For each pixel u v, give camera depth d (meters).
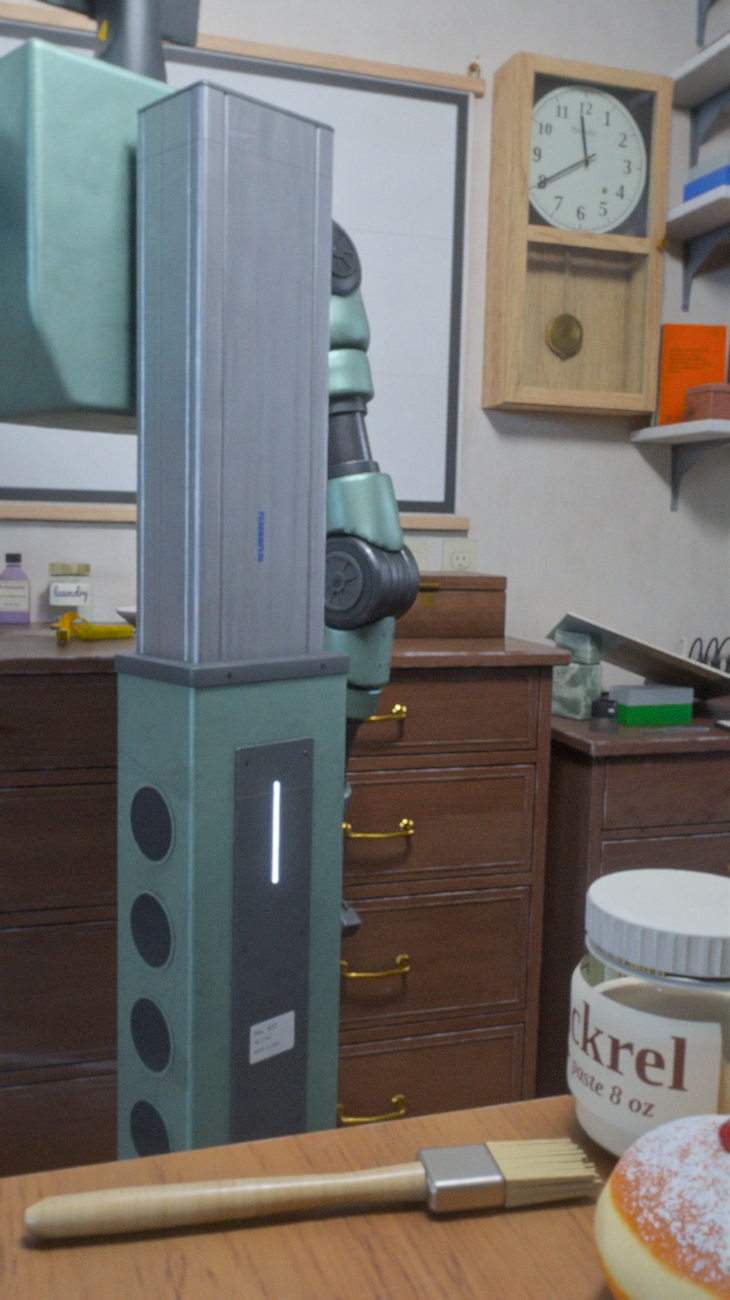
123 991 0.918
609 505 2.099
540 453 2.043
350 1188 0.362
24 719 1.350
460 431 1.974
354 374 1.117
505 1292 0.327
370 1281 0.330
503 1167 0.372
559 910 1.746
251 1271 0.333
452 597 1.672
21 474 1.757
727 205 1.854
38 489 1.767
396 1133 0.411
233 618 0.858
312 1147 0.401
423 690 1.506
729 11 2.057
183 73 1.762
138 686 0.874
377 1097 1.555
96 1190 0.372
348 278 1.130
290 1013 0.918
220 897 0.857
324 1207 0.366
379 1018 1.540
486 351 1.971
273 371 0.862
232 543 0.850
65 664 1.336
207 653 0.844
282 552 0.886
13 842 1.363
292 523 0.890
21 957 1.382
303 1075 0.936
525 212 1.871
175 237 0.826
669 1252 0.284
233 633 0.859
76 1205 0.344
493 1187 0.363
